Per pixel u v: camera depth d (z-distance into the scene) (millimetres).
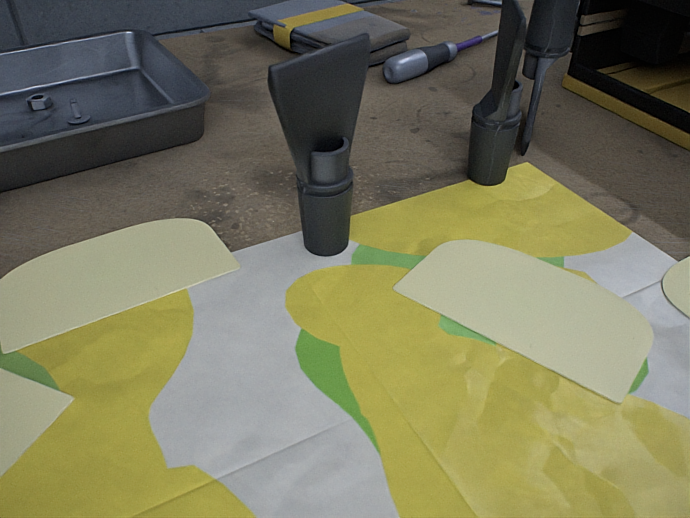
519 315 374
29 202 474
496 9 865
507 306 380
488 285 396
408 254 423
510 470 293
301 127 355
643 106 571
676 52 619
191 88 554
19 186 486
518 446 303
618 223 454
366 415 317
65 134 471
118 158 517
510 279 401
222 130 570
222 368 342
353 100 378
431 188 492
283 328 367
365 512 276
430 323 370
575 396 328
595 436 308
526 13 851
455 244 430
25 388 328
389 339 360
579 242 435
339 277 404
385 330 366
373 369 342
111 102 608
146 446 302
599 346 354
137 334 362
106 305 379
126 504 278
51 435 307
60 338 359
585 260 419
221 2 814
